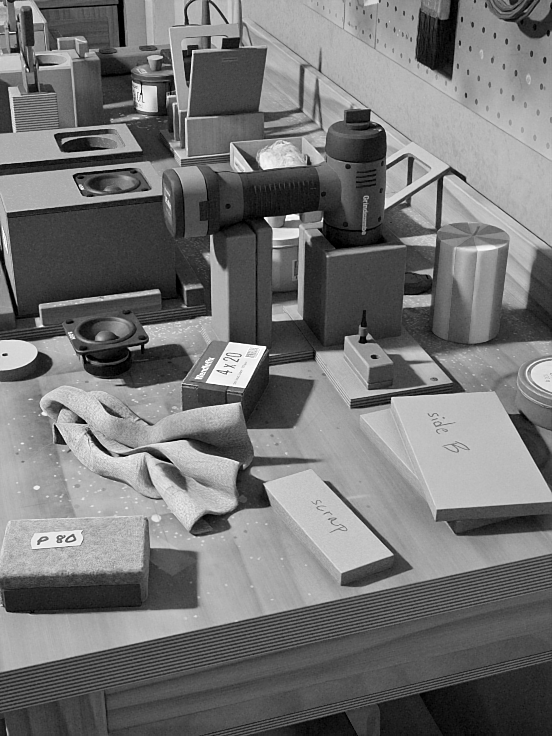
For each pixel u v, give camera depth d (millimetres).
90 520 793
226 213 988
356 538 811
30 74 1487
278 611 761
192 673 798
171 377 1032
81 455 905
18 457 916
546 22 1055
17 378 1024
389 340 1078
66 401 932
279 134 1652
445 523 847
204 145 1524
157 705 802
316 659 831
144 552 765
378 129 1003
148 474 876
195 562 804
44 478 891
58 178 1126
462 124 1305
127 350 1042
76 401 930
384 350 1061
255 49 1451
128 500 867
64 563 752
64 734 779
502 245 1055
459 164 1327
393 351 1059
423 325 1128
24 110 1435
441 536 833
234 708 879
